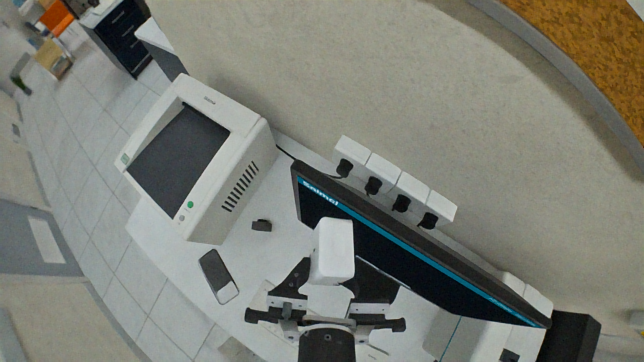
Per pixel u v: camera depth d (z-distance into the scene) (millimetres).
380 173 503
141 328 1159
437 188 477
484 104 242
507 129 244
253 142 517
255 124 525
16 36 1584
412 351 545
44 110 1771
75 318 851
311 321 193
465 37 192
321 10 271
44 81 1965
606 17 70
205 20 419
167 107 542
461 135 312
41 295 722
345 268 236
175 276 604
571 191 224
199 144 549
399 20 224
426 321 572
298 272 255
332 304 592
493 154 295
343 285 596
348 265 238
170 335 1163
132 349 1047
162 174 501
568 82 141
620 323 292
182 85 560
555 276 409
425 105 312
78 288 1066
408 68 276
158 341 1142
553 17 107
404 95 322
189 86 558
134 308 1197
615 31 70
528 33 132
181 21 466
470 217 483
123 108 1692
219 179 478
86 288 1134
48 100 1821
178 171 510
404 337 560
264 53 426
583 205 219
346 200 272
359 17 251
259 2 309
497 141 271
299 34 333
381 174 502
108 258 1290
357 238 377
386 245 318
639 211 134
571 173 207
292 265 624
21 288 608
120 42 1414
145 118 530
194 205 462
